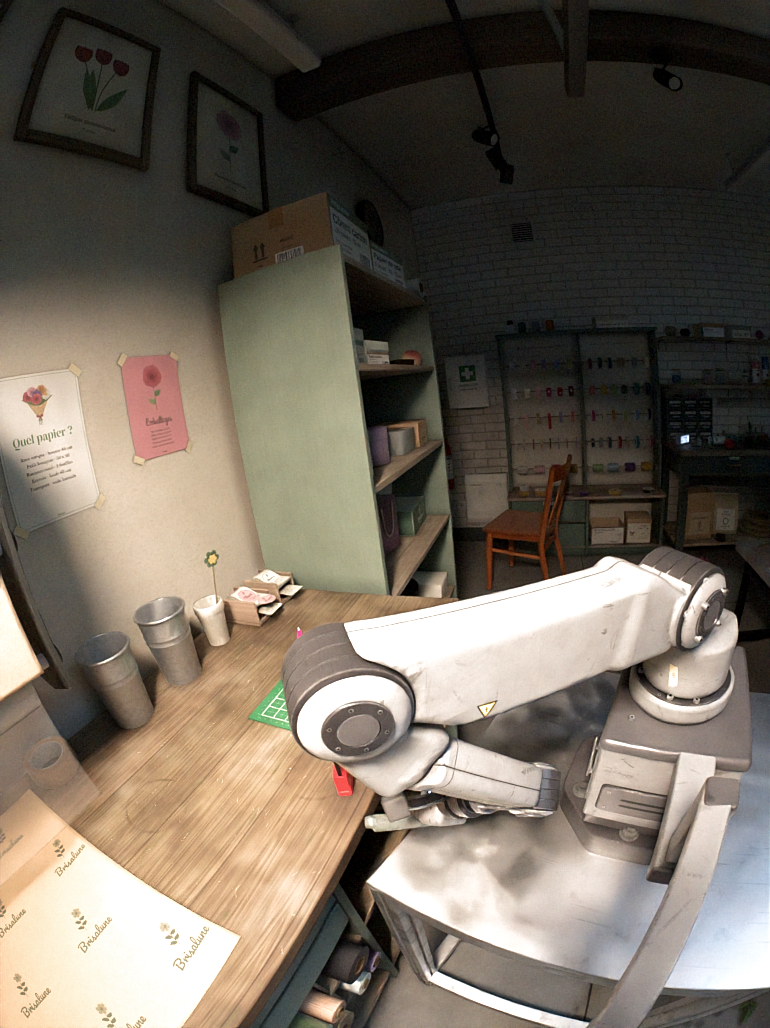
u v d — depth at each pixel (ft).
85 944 0.656
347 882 1.948
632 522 9.572
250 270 3.347
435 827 1.480
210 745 1.987
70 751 1.684
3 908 0.616
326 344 3.233
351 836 1.417
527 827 1.389
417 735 0.734
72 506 2.290
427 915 1.054
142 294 2.751
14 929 0.540
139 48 1.792
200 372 3.464
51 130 1.487
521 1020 1.383
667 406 8.729
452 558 6.379
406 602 3.435
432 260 10.279
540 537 8.271
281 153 4.319
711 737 0.924
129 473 2.772
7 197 1.429
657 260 8.224
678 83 2.477
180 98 2.546
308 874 1.224
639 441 9.272
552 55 2.976
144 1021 0.402
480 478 11.401
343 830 1.448
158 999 0.528
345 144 6.118
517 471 10.736
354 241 3.496
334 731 0.617
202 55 2.561
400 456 4.936
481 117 5.434
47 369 2.058
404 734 0.704
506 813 1.488
